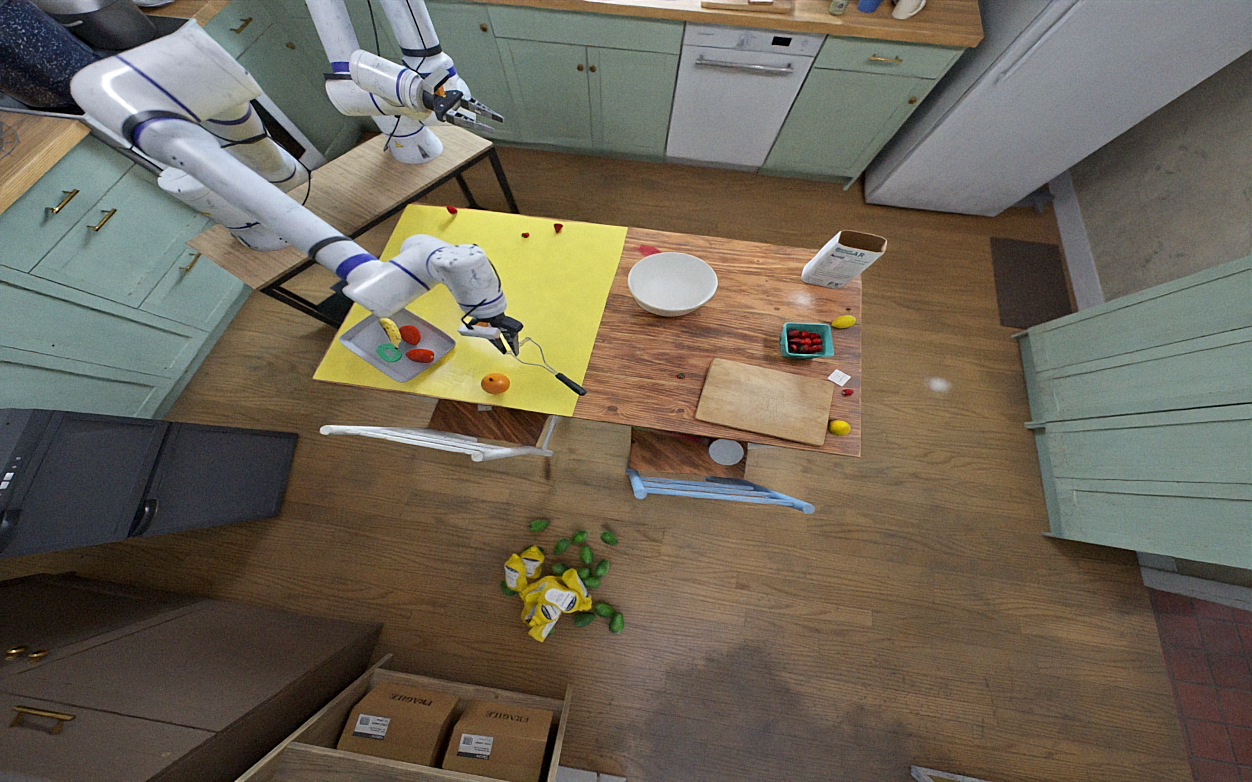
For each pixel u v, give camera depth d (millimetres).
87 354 1465
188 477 1313
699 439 1331
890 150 2146
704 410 1063
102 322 1490
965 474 1747
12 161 1212
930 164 1970
